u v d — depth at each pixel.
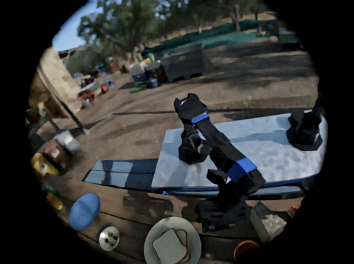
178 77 4.283
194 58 3.548
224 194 0.280
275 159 0.628
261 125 0.831
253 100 2.212
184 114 0.460
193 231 0.443
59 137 2.191
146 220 0.530
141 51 14.270
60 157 2.180
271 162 0.624
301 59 2.998
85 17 6.531
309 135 0.580
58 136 2.164
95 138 2.740
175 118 2.458
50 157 2.003
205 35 12.846
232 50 5.239
